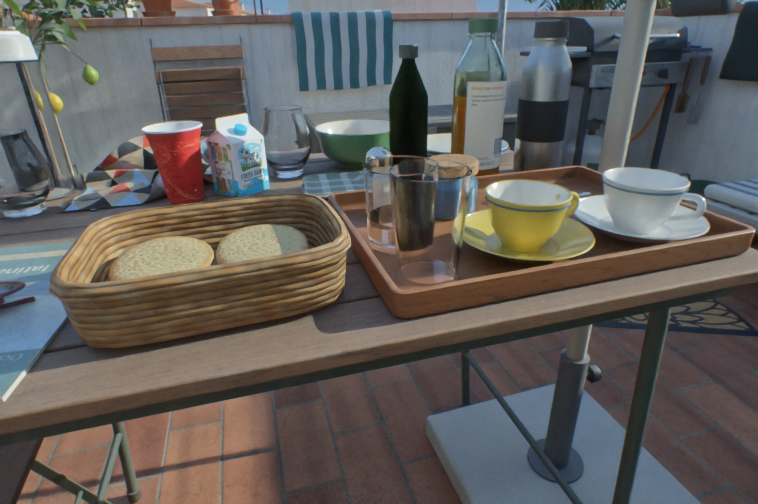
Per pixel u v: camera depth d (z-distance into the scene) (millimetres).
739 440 1165
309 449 1177
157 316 346
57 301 425
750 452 1132
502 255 437
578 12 2561
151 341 355
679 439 1173
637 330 1602
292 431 1232
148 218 467
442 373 1427
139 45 2079
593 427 1133
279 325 388
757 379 1365
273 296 371
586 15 2580
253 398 1348
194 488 1082
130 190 715
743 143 2277
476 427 1144
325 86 2333
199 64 2174
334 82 2340
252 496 1059
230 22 2124
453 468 1045
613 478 1003
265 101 2320
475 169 574
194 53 2108
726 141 2357
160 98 2115
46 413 308
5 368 339
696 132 2508
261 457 1158
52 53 2003
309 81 2303
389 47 2339
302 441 1201
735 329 1577
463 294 393
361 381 1404
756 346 1505
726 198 1782
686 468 1096
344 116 2183
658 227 512
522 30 2535
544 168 737
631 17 661
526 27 2534
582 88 2778
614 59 2185
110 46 2050
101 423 350
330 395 1352
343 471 1114
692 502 947
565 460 1012
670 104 2383
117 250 456
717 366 1421
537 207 434
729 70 2244
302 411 1297
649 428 1208
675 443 1162
